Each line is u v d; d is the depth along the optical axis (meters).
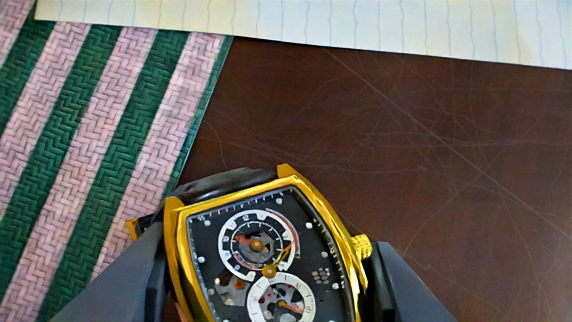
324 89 0.276
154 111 0.265
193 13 0.279
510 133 0.277
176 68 0.272
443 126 0.275
